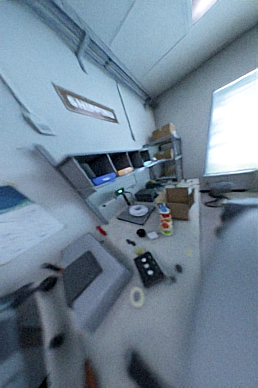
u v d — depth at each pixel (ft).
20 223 1.492
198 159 6.190
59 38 1.824
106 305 0.947
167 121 5.674
